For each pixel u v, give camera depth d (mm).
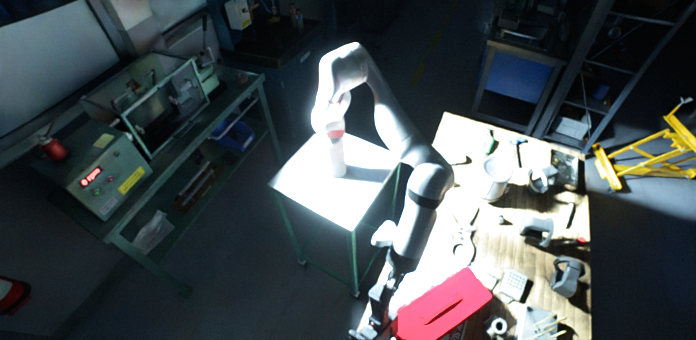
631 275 1791
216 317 1726
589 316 911
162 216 1717
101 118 1373
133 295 1791
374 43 3701
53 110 1353
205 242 2065
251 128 2205
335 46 3185
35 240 1348
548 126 2385
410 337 840
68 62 1374
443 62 3489
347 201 1222
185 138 1570
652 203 2156
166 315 1718
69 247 1513
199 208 1761
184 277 1890
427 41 3819
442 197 588
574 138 2440
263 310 1765
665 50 3838
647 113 2899
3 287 1173
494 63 2296
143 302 1764
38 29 1228
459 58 3550
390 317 783
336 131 1102
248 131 2118
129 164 1278
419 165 650
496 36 2124
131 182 1311
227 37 2052
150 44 1667
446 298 912
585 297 954
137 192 1338
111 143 1179
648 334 1557
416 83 3216
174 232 1652
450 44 3772
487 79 2420
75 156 1134
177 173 1941
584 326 892
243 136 2147
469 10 4509
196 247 2038
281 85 2171
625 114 2889
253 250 2030
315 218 2193
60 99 1388
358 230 2125
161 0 1746
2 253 1245
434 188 565
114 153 1187
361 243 2060
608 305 1678
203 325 1690
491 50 2176
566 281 883
